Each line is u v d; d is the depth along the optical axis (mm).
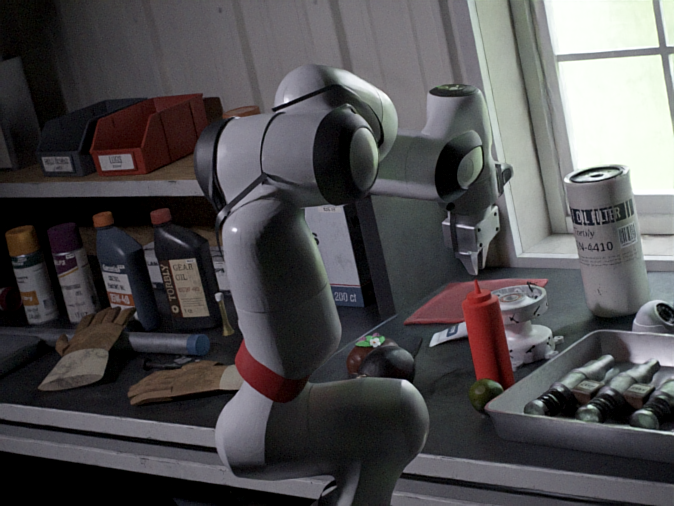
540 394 2350
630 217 2589
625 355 2435
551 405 2267
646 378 2296
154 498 3937
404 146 2156
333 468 1859
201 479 2613
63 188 3312
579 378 2313
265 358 1809
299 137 1774
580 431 2153
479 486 2247
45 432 2854
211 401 2662
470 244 2284
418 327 2800
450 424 2357
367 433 1833
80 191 3282
